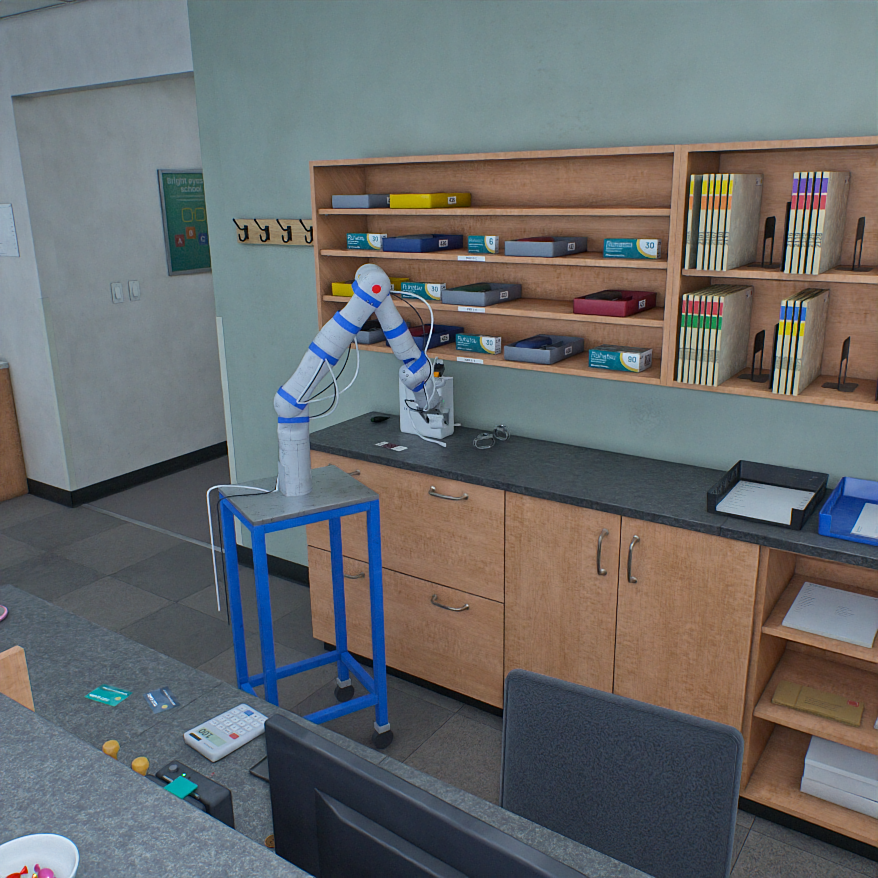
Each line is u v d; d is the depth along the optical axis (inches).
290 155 129.93
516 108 106.70
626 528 93.11
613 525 93.95
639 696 97.53
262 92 130.03
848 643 84.63
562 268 107.64
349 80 120.23
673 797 56.50
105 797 39.54
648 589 93.41
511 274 112.08
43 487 197.88
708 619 90.15
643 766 57.11
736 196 84.05
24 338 186.85
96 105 182.84
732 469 96.53
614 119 99.94
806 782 92.84
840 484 91.62
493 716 114.04
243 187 137.30
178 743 63.78
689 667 92.88
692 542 89.02
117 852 36.23
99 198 186.69
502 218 110.79
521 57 104.66
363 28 116.76
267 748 40.52
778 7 87.34
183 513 187.89
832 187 79.68
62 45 154.63
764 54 89.15
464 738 109.62
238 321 145.82
